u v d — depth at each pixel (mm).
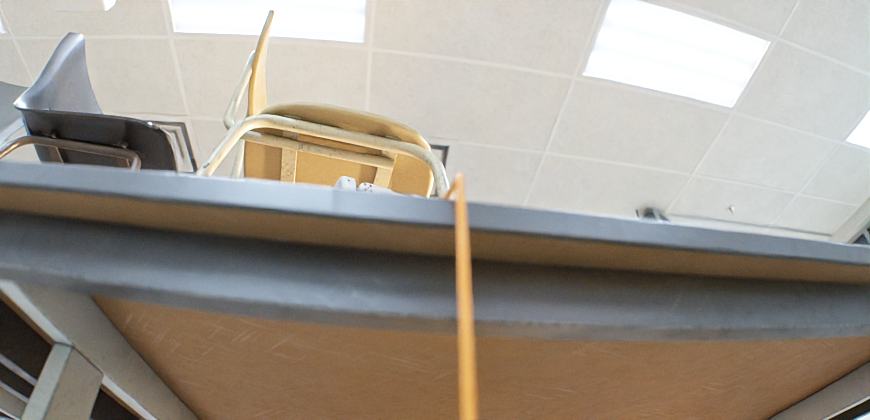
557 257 347
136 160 739
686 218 3649
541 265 350
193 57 2485
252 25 2360
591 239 333
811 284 384
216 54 2483
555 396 588
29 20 2153
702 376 567
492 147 3080
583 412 651
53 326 339
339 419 662
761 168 3196
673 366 529
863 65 2425
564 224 337
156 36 2348
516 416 651
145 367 518
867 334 378
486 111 2856
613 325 323
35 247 282
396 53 2535
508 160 3169
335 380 536
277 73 2610
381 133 797
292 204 309
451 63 2595
